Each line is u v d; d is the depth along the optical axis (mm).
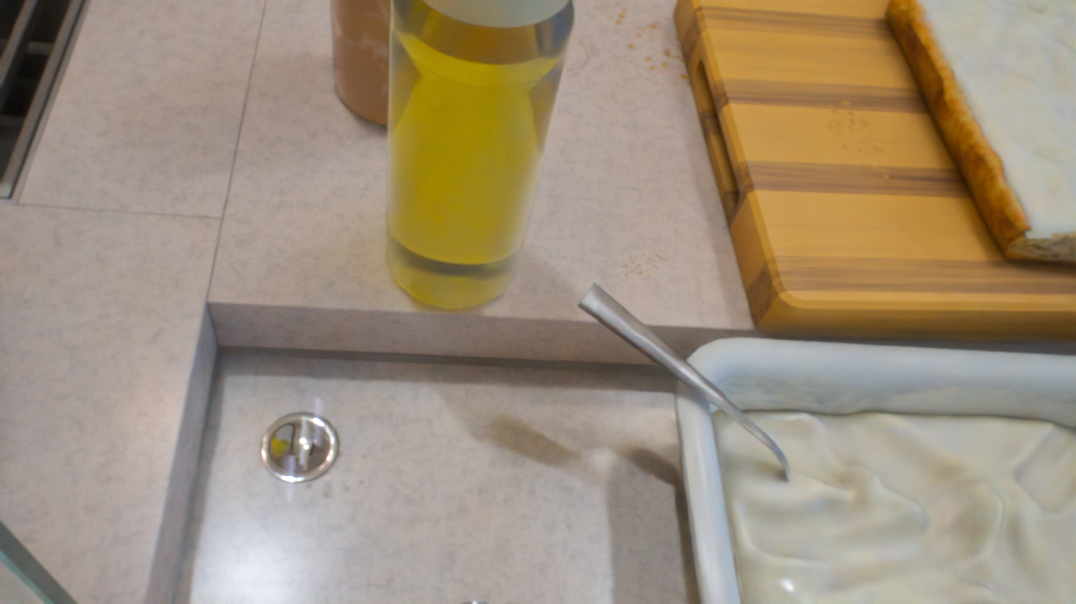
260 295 422
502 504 435
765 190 463
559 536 430
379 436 444
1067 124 489
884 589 399
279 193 458
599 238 474
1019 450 450
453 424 454
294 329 439
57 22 602
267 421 440
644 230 482
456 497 433
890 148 496
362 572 406
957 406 457
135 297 412
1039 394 454
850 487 426
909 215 469
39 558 343
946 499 434
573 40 559
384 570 408
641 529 438
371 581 405
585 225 477
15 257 414
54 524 351
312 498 422
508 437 455
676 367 403
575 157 504
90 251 421
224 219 443
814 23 549
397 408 454
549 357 471
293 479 424
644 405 478
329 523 416
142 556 349
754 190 462
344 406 450
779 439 441
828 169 479
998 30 528
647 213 489
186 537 402
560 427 463
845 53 537
